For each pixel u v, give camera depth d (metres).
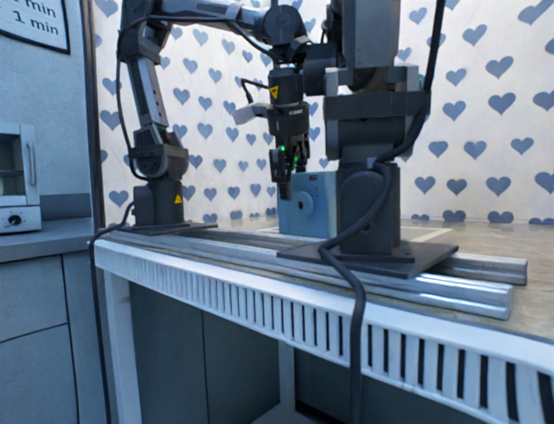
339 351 0.263
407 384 0.222
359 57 0.287
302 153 0.624
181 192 0.627
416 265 0.269
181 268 0.415
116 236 0.665
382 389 1.111
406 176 0.848
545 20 0.642
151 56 0.617
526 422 0.179
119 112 0.587
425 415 1.012
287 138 0.563
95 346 0.802
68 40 1.262
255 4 1.041
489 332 0.207
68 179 1.295
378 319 0.237
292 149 0.583
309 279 0.331
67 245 0.734
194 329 1.009
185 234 0.666
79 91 1.310
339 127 0.310
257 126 1.065
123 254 0.543
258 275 0.363
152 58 0.620
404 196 0.856
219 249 0.429
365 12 0.270
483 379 0.192
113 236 0.676
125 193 0.768
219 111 0.954
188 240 0.483
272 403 1.277
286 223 0.636
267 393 1.255
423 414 1.017
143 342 0.893
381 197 0.270
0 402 0.681
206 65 0.918
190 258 0.459
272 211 1.129
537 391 0.174
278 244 0.490
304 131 0.565
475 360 0.192
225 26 0.565
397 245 0.322
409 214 0.851
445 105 0.769
